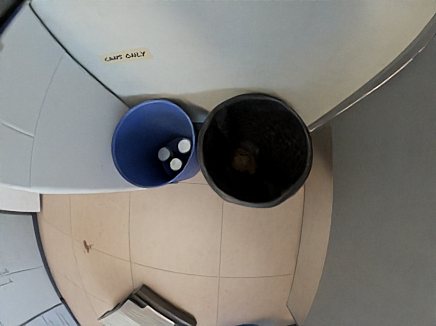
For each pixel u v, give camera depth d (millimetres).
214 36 274
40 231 664
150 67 365
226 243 723
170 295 641
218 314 611
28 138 172
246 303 632
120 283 641
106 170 451
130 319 370
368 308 144
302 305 468
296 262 690
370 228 306
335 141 552
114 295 608
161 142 774
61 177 268
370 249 277
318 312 343
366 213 339
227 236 732
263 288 657
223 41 287
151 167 674
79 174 332
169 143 836
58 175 259
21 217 463
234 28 254
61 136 272
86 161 362
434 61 105
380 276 190
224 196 376
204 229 740
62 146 276
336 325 203
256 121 579
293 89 437
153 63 350
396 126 271
